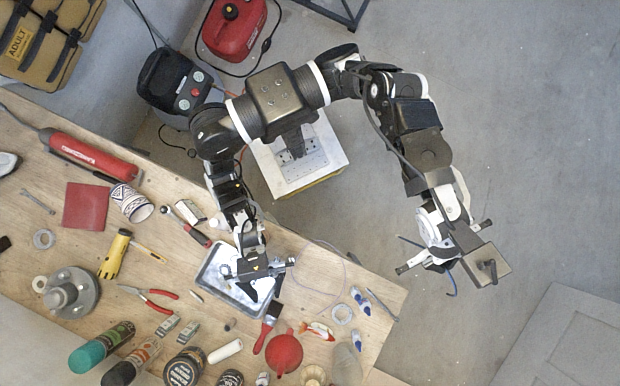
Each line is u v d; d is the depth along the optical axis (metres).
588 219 1.848
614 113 1.871
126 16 1.411
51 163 1.000
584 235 1.845
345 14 1.894
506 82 1.878
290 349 0.940
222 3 1.728
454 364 1.819
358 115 1.872
